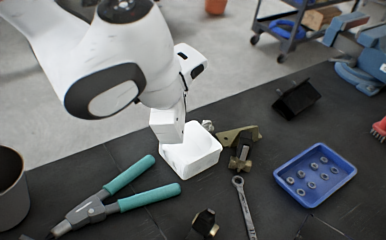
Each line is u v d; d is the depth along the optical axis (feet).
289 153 2.739
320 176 2.578
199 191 2.346
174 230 2.100
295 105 3.021
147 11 1.273
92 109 1.367
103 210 2.036
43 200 2.146
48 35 1.436
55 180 2.270
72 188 2.239
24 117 6.823
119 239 2.012
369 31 3.465
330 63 3.953
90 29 1.300
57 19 1.442
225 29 10.914
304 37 9.697
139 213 2.160
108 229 2.052
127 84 1.364
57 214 2.085
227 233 2.129
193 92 8.152
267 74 9.175
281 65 9.629
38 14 1.367
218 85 8.501
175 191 2.246
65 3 10.907
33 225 2.013
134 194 2.263
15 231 1.972
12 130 6.520
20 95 7.307
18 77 7.763
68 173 2.326
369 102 3.438
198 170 2.442
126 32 1.248
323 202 2.406
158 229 2.092
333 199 2.437
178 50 1.773
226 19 11.494
